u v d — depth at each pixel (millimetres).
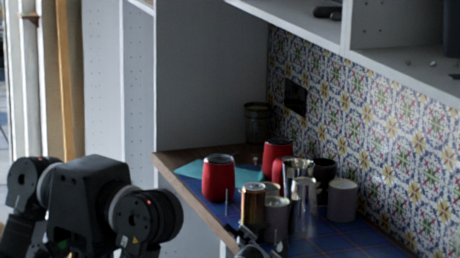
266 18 2098
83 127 4042
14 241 1985
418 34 1798
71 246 1945
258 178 2783
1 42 7587
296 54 2853
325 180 2578
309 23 1988
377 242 2379
